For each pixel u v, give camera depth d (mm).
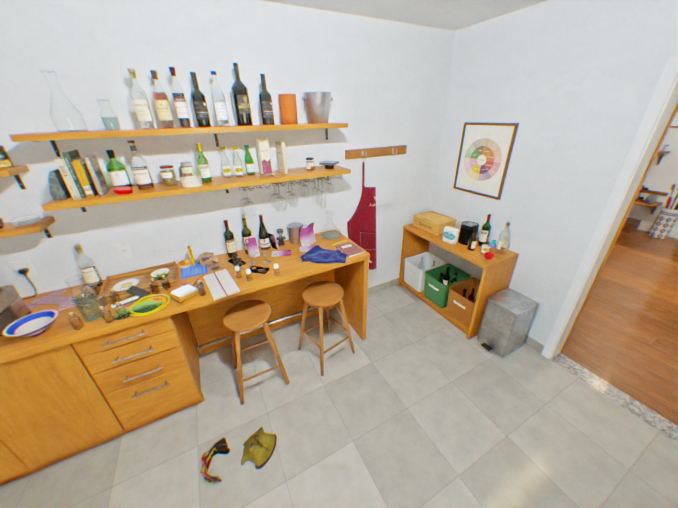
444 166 2804
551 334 2204
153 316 1507
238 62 1736
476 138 2411
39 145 1464
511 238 2338
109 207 1709
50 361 1380
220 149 1875
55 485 1551
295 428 1808
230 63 1719
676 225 4302
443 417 1853
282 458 1650
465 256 2290
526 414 1860
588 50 1651
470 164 2520
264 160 1927
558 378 2105
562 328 2123
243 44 1713
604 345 2391
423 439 1730
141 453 1691
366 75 2158
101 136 1375
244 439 1752
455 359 2288
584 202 1832
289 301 2626
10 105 1364
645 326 2590
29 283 1667
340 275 2627
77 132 1329
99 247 1764
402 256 3096
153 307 1551
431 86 2479
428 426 1802
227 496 1490
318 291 2126
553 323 2182
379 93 2267
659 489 1479
